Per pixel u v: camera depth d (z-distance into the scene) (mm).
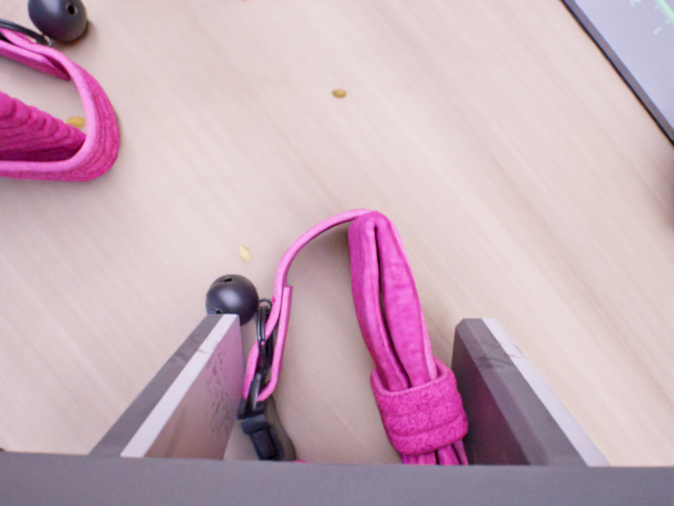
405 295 76
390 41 123
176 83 121
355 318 123
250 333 122
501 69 124
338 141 123
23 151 99
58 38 113
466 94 124
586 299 125
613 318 125
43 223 120
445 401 85
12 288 120
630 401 125
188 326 122
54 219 120
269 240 122
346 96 122
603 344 125
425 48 123
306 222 122
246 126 122
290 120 122
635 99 125
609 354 125
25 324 120
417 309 78
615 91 125
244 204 122
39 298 120
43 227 120
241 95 122
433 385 85
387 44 123
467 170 124
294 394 122
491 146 124
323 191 123
